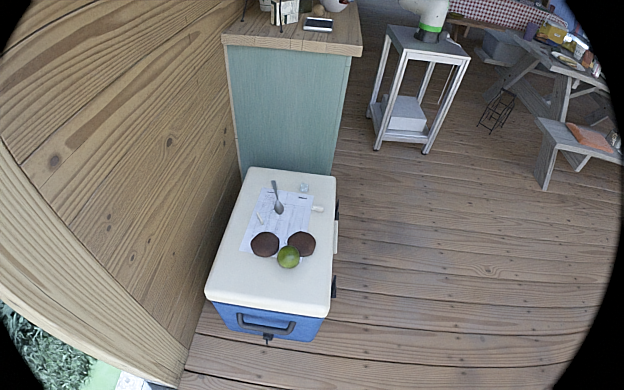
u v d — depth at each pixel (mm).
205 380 983
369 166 1863
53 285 403
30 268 357
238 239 949
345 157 1916
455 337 1128
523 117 2491
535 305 1223
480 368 1037
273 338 1108
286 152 1335
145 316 704
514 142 2178
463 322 1173
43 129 361
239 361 1039
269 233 952
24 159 336
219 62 1000
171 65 687
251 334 1113
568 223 1595
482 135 2210
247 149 1353
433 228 1532
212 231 1172
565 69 1484
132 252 627
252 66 1051
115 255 565
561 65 1519
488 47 2328
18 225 334
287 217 1024
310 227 999
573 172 1962
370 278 1311
